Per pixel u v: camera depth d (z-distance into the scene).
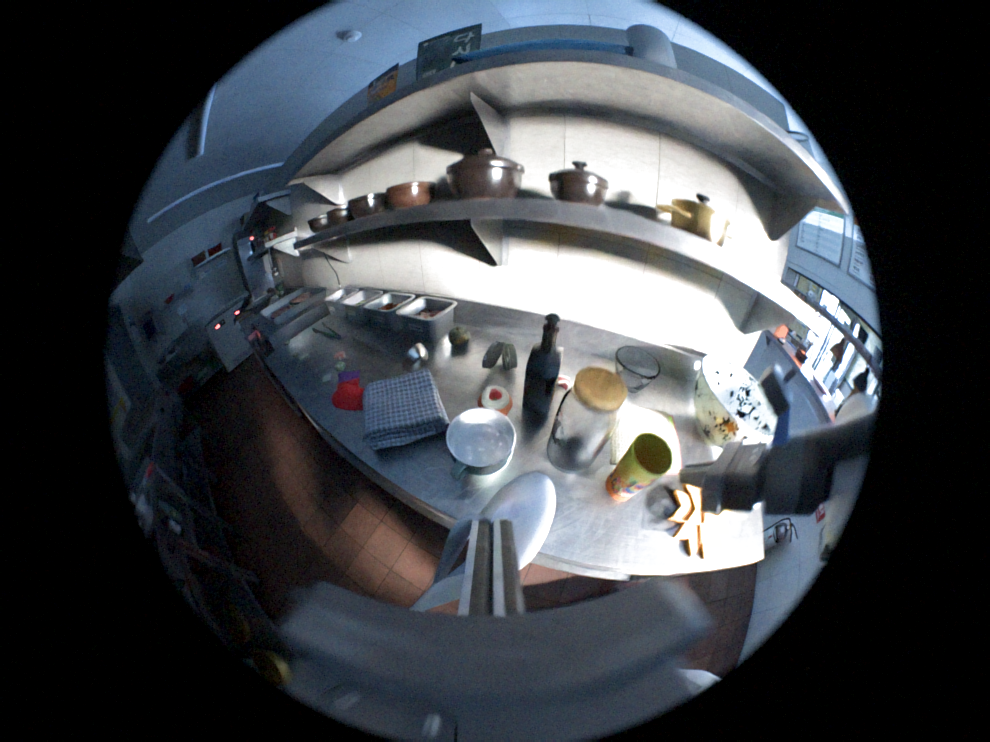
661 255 0.438
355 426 0.448
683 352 0.522
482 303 0.737
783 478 0.053
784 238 0.165
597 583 0.641
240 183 0.936
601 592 0.596
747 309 0.353
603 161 0.366
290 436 1.239
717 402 0.305
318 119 0.786
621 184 0.384
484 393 0.455
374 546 0.788
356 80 0.495
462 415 0.397
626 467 0.282
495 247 0.576
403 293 0.835
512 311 0.709
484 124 0.322
